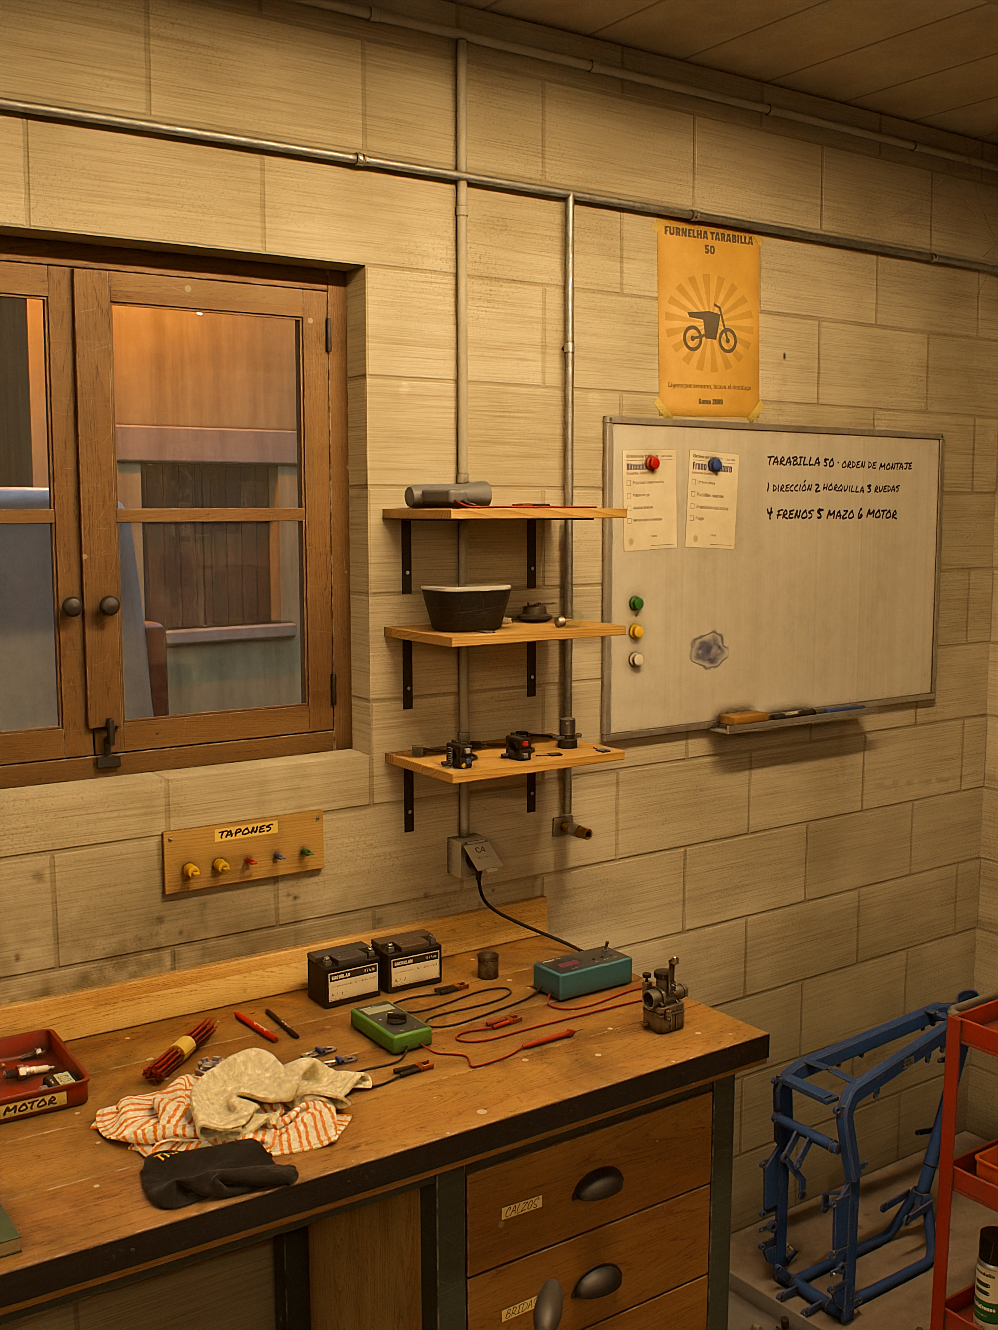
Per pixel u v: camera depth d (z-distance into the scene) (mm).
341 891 2444
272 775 2341
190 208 2157
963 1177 2459
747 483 2916
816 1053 2905
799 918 3174
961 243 3285
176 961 2270
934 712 3396
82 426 2149
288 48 2226
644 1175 2113
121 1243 1567
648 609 2786
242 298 2297
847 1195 2734
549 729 2685
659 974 2191
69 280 2125
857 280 3080
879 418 3168
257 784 2326
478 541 2543
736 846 3026
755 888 3076
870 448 3137
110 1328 2261
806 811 3151
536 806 2684
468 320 2483
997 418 3433
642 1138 2103
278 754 2423
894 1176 3416
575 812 2744
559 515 2350
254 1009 2298
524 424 2578
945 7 2402
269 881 2357
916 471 3242
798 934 3177
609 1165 2067
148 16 2086
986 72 2764
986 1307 2476
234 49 2172
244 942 2340
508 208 2510
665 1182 2142
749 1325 2782
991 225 3347
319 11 2251
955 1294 2560
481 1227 1933
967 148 3266
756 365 2918
